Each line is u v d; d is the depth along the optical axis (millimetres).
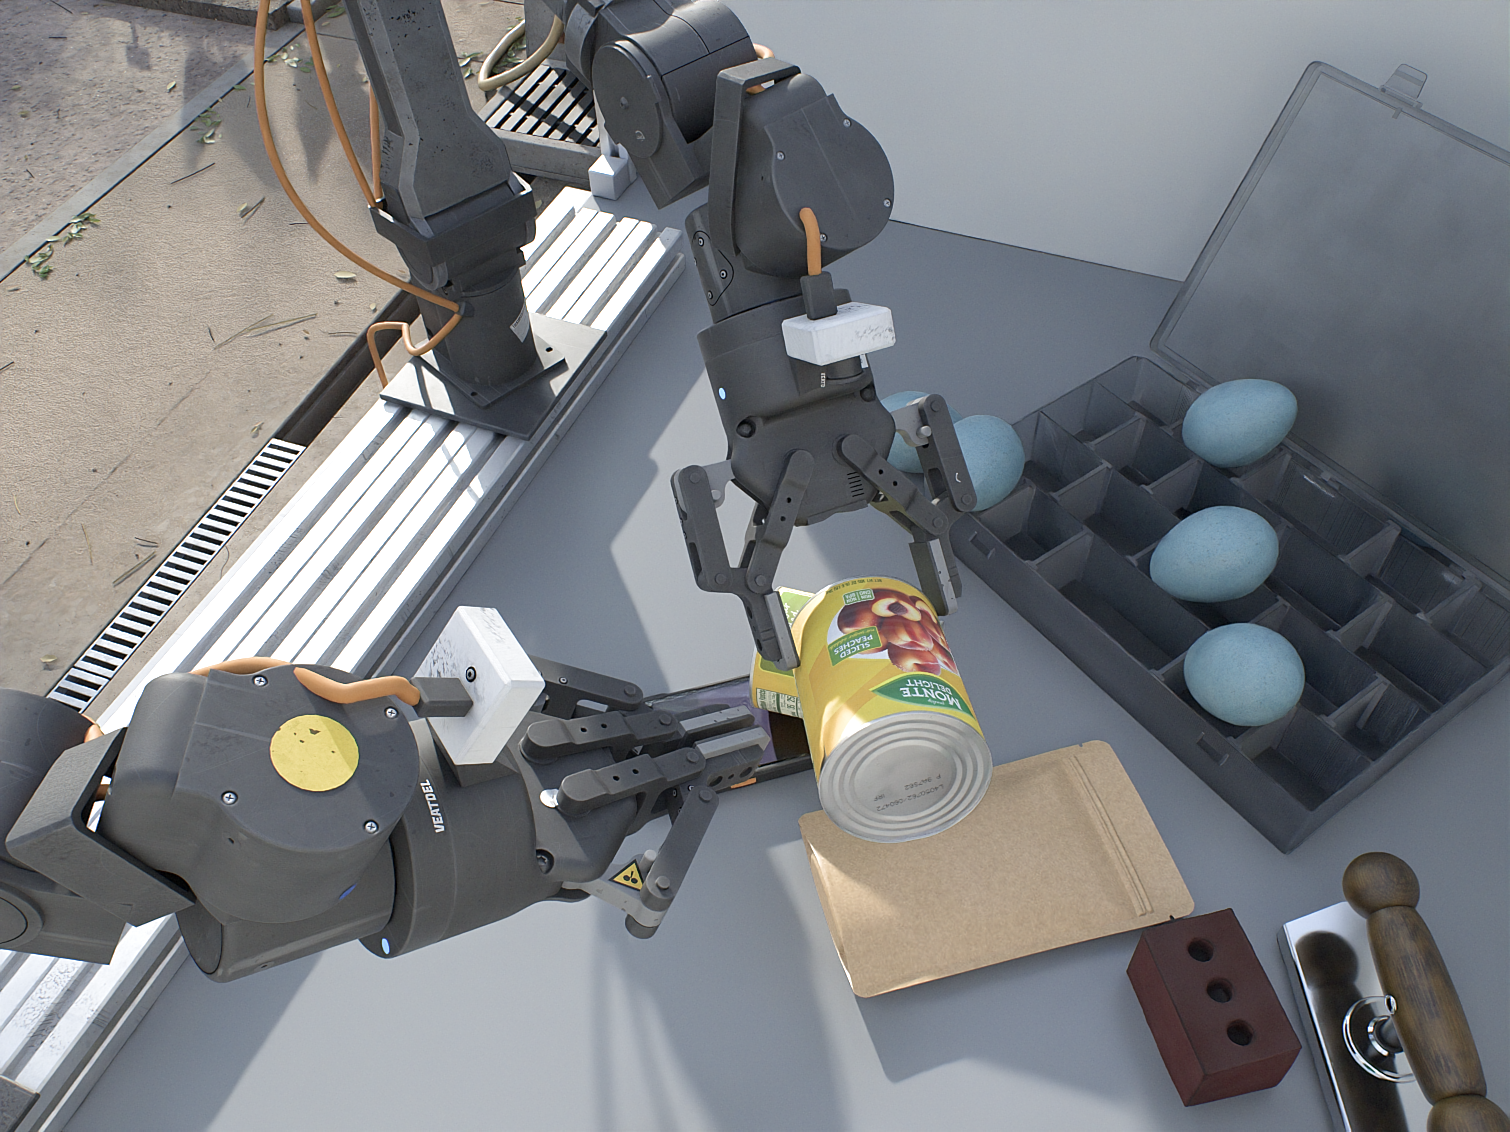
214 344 2293
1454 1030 590
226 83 2892
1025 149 1053
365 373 2329
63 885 343
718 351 580
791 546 902
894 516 626
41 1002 658
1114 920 701
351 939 407
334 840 334
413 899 398
